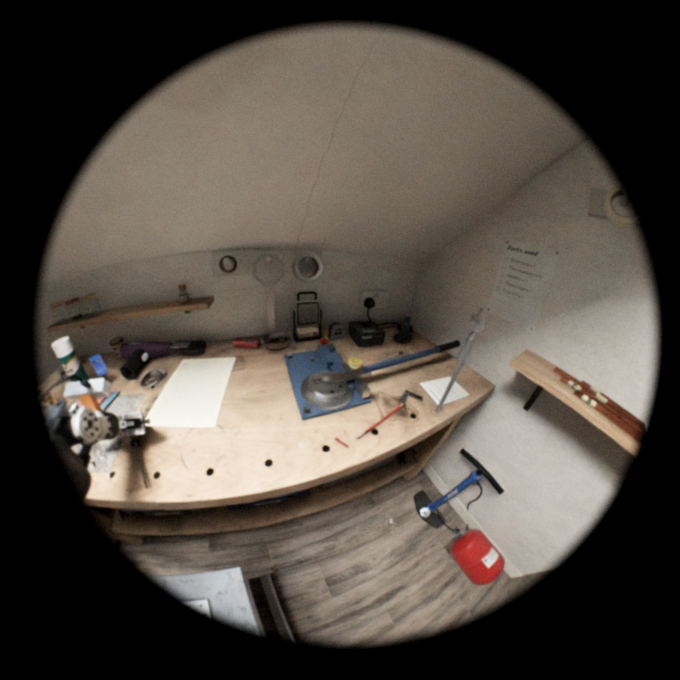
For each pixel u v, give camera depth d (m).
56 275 0.208
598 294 0.256
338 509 0.766
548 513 0.303
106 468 0.148
